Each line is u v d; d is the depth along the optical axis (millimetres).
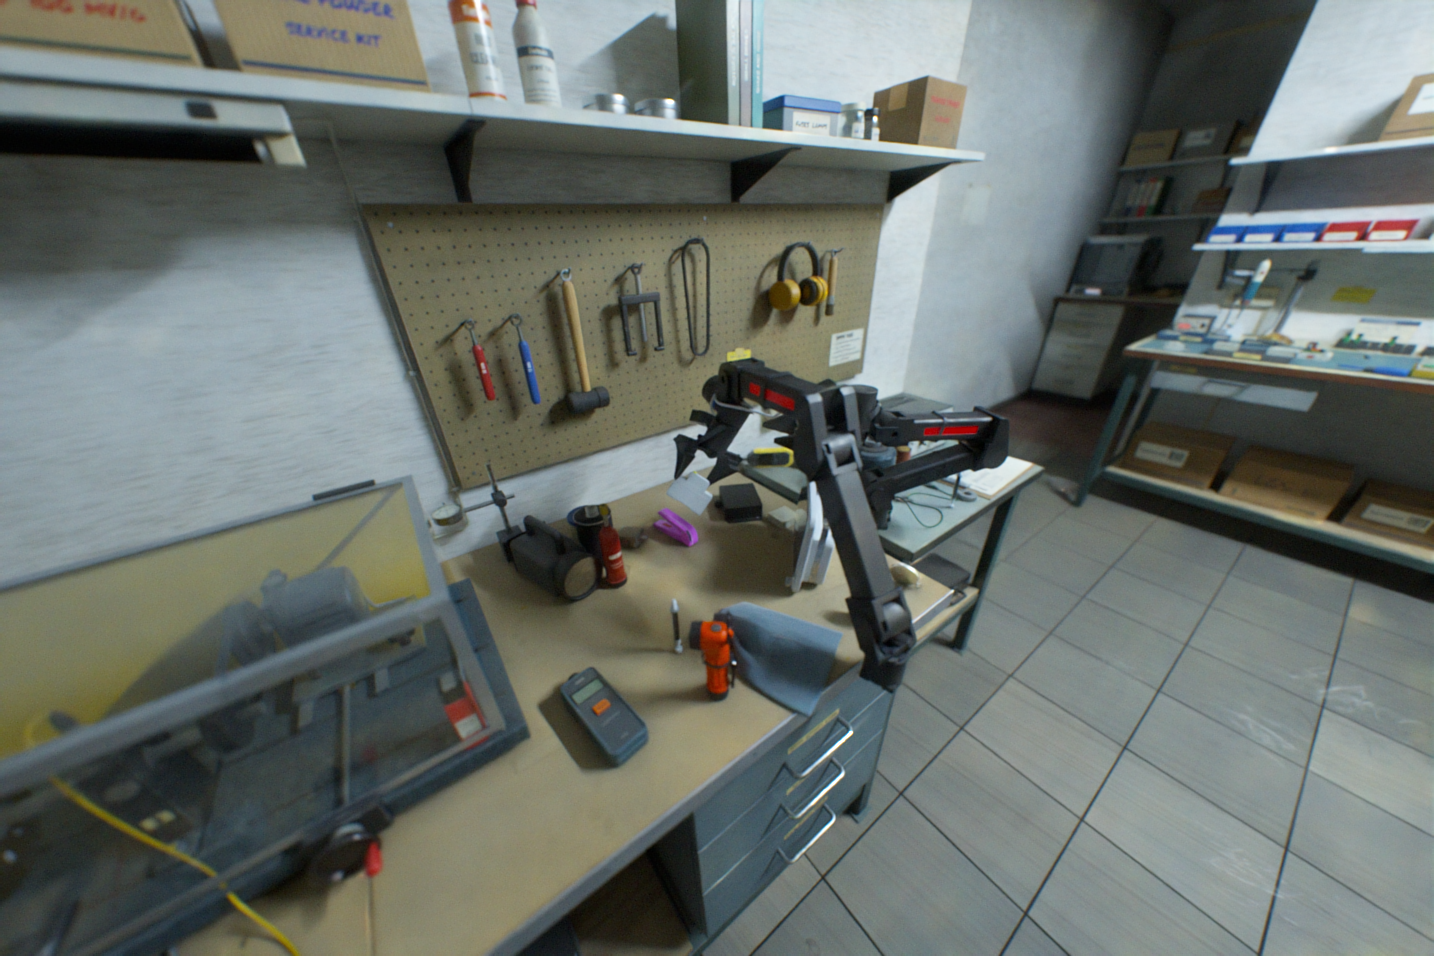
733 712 659
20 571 667
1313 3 2810
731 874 826
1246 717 1478
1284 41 2931
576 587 867
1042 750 1414
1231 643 1734
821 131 965
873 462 1189
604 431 1111
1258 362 1873
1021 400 4230
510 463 1005
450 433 911
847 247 1347
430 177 764
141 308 639
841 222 1297
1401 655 1655
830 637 767
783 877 1163
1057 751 1409
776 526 1076
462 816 553
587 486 1172
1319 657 1663
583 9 797
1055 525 2461
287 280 713
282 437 782
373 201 735
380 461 881
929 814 1273
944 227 2622
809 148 937
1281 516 2104
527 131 688
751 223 1127
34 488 645
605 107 739
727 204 1070
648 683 708
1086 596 1985
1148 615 1875
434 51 710
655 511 1161
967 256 2868
